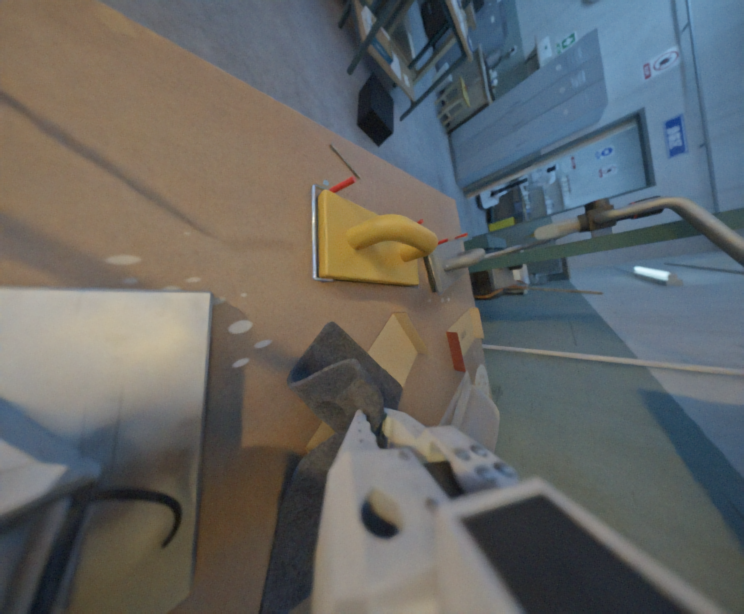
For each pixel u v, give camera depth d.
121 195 0.097
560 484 0.318
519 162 3.012
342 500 0.052
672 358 0.558
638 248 2.358
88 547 0.072
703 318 0.740
